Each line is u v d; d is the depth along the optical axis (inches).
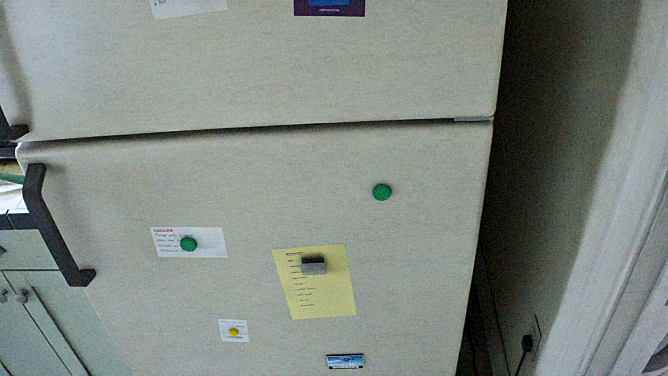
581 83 41.03
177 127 32.80
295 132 33.40
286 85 31.03
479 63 30.08
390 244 39.11
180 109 31.98
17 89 30.83
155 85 30.92
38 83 30.62
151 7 27.88
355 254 39.75
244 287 42.13
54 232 35.46
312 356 48.13
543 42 49.22
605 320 37.14
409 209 37.00
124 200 36.50
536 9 50.36
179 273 41.17
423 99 31.60
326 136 33.34
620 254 34.40
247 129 33.76
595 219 39.70
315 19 28.50
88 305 55.88
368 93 31.37
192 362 49.04
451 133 33.14
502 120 66.20
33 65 29.84
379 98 31.57
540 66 50.63
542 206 52.37
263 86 31.06
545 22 48.17
